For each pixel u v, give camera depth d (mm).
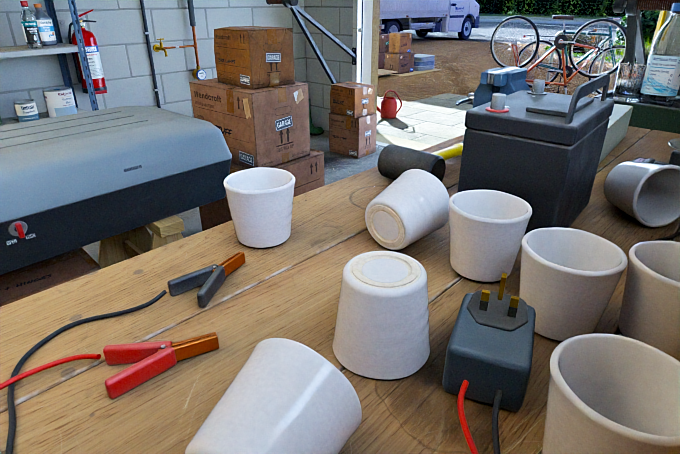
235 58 1933
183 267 526
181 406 346
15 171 1273
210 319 441
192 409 344
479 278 494
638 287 384
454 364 341
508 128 534
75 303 463
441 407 346
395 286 350
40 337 415
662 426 282
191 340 390
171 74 3541
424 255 554
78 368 381
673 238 615
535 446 315
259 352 287
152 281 500
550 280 384
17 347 403
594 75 5634
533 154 527
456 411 343
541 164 526
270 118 1952
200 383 367
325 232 607
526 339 345
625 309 407
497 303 382
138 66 3341
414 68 8478
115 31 3156
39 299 468
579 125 498
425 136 4434
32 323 433
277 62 1948
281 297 475
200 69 3624
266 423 245
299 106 2057
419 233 543
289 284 496
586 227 622
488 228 459
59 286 490
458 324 362
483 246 471
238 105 1921
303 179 2185
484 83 1081
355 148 3781
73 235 1437
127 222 1562
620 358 298
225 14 3716
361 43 3952
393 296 345
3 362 386
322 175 2279
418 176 563
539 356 396
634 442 230
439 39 15619
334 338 397
